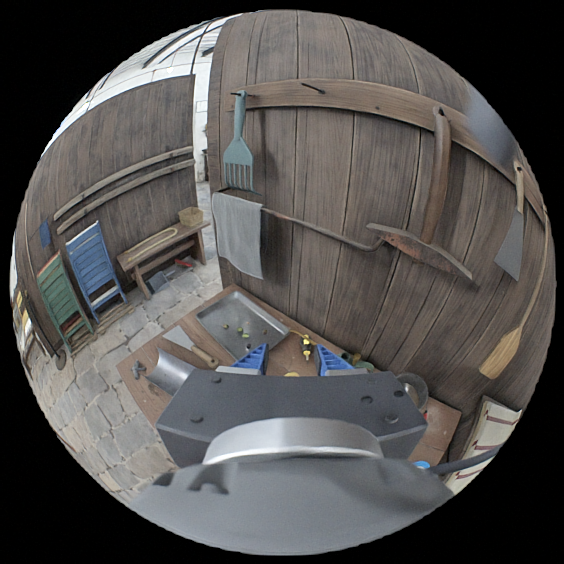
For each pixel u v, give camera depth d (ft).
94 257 4.990
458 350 1.432
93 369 4.365
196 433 0.239
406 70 0.635
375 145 1.216
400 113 0.907
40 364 3.164
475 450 0.697
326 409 0.311
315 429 0.198
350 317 2.112
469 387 1.419
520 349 0.839
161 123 4.983
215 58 1.330
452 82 0.381
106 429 3.085
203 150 14.970
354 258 1.790
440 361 1.606
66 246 3.928
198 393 0.336
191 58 8.017
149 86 3.495
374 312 1.901
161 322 6.039
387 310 1.800
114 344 5.205
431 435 1.419
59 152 1.961
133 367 1.939
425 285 1.466
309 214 1.863
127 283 6.749
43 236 2.865
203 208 12.144
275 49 1.025
